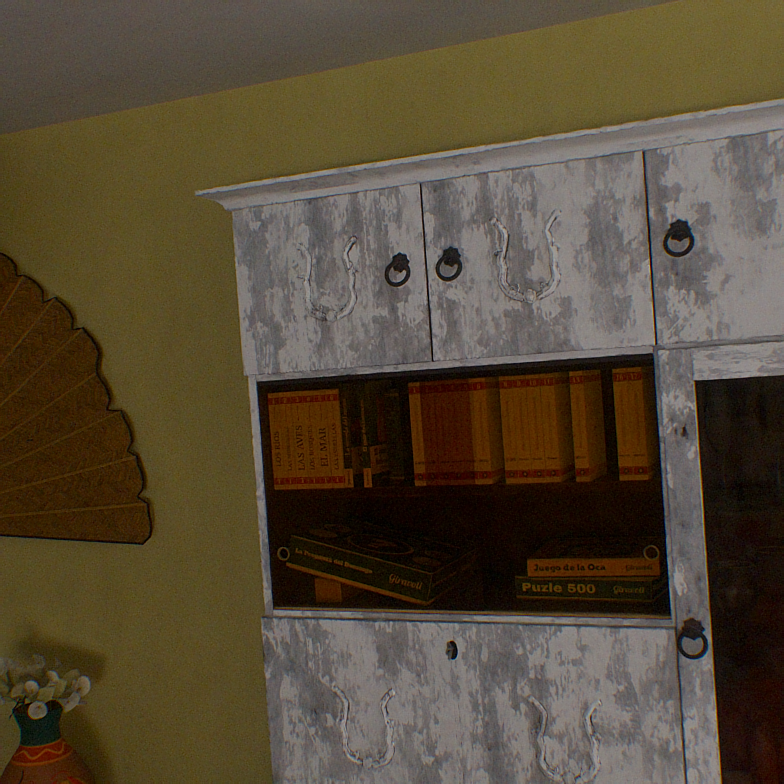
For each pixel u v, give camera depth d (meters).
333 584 2.105
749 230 1.688
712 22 2.072
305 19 2.049
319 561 2.081
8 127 2.697
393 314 1.932
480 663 1.893
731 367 1.707
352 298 1.955
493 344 1.860
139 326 2.623
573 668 1.827
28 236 2.746
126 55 2.190
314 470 2.067
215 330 2.538
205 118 2.526
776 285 1.676
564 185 1.800
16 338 2.737
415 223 1.908
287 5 1.966
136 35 2.072
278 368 2.028
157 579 2.632
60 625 2.755
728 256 1.702
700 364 1.725
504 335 1.852
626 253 1.765
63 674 2.758
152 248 2.599
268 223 2.024
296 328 2.010
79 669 2.737
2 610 2.829
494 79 2.247
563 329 1.811
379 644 1.968
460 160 1.843
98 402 2.639
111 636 2.693
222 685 2.570
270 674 2.062
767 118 1.655
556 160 1.797
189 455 2.581
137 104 2.568
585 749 1.825
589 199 1.785
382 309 1.940
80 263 2.685
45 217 2.722
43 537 2.724
